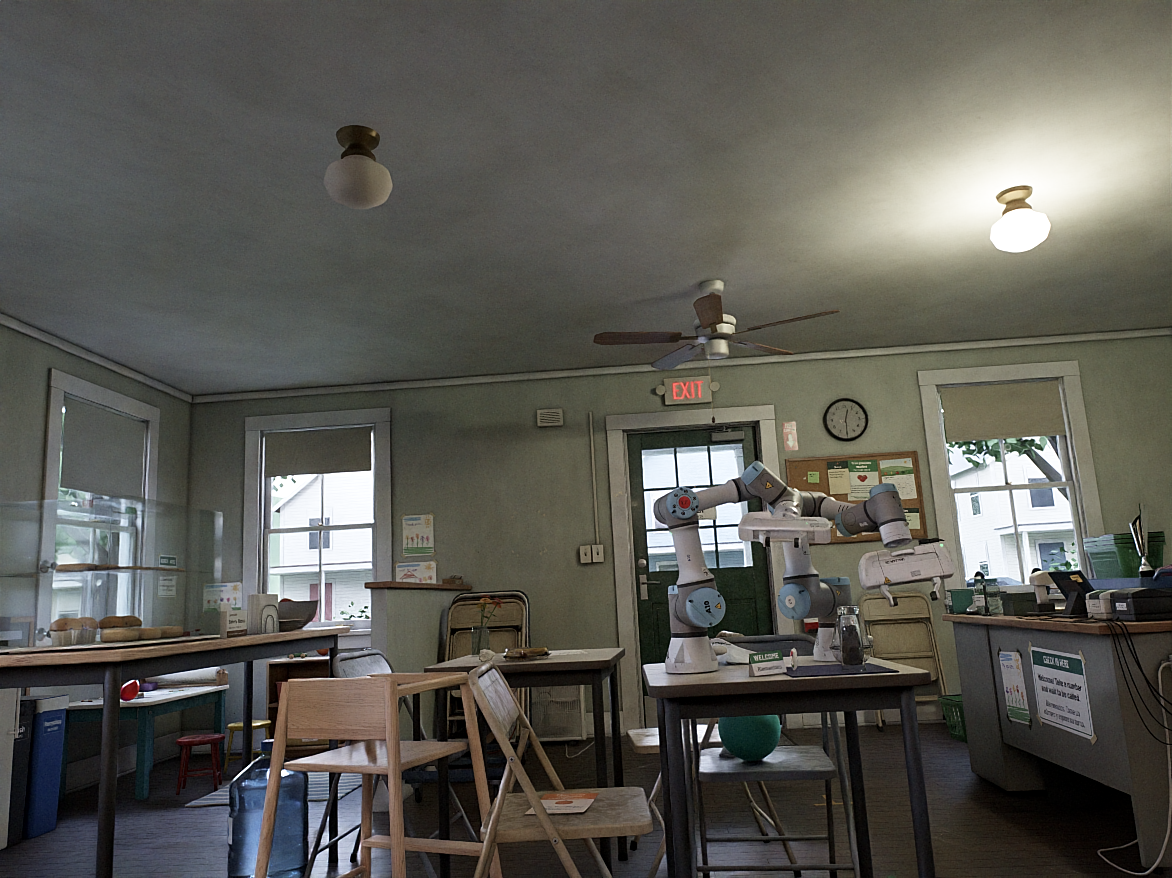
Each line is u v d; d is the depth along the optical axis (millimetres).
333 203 3493
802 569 2137
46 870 3299
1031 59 2768
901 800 3668
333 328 5034
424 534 6086
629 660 5815
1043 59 2772
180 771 4591
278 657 6014
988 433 5919
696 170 3379
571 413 6165
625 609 5876
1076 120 3157
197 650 2262
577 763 4876
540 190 3476
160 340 5085
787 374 6098
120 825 3968
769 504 2066
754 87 2841
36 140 2928
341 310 4740
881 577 1890
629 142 3144
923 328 5662
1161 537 5140
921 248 4295
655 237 3993
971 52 2714
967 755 4526
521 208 3626
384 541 6082
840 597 2175
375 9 2376
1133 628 2727
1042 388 5945
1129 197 3834
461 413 6225
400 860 2012
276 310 4686
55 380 4889
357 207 2995
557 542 6010
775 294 4855
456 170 3280
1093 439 5863
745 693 1803
